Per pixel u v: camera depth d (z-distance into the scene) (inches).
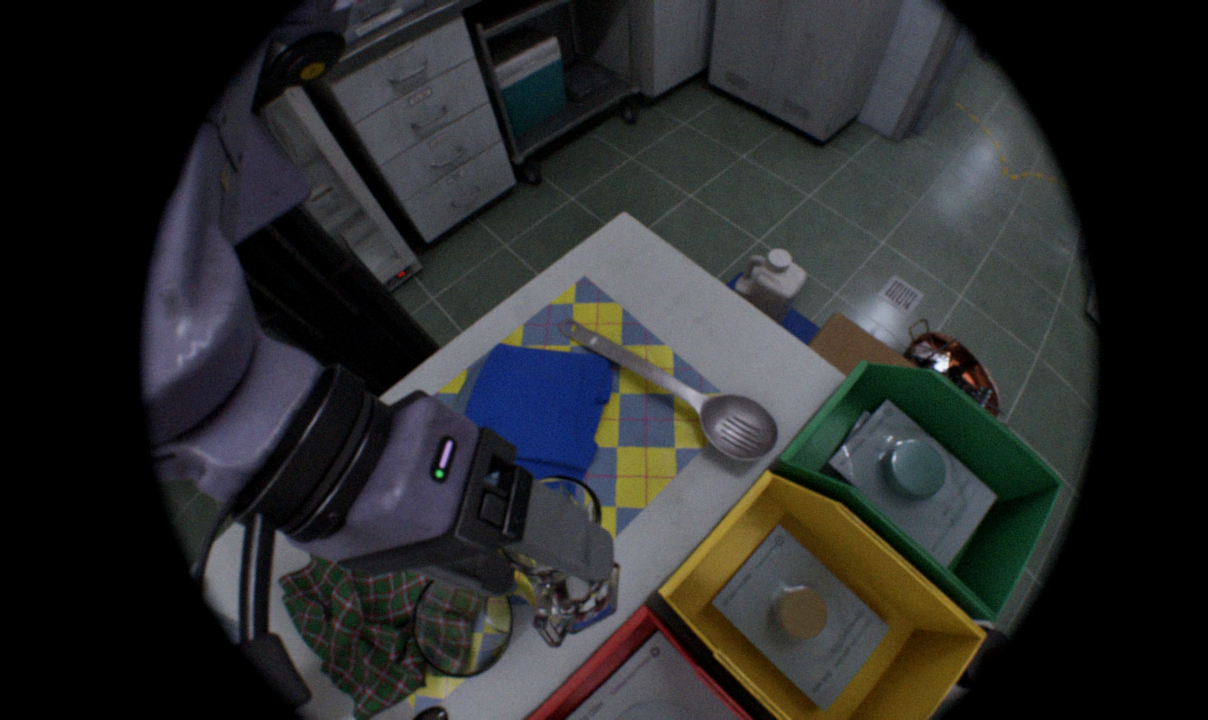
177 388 3.71
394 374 42.71
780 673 15.95
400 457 5.54
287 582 17.46
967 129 83.72
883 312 63.59
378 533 5.71
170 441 4.17
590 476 20.22
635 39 77.37
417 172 60.43
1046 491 14.59
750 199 75.54
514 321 24.49
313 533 5.34
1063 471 50.27
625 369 22.62
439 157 61.39
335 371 5.95
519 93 69.54
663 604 17.62
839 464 17.56
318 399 5.50
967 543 17.51
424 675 16.62
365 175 75.39
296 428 5.10
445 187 65.66
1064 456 51.21
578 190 78.96
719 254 70.25
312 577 18.50
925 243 69.30
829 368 22.05
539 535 7.02
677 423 21.16
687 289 24.80
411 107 53.25
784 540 17.09
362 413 5.91
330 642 16.14
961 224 70.99
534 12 56.87
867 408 20.78
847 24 59.77
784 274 48.94
